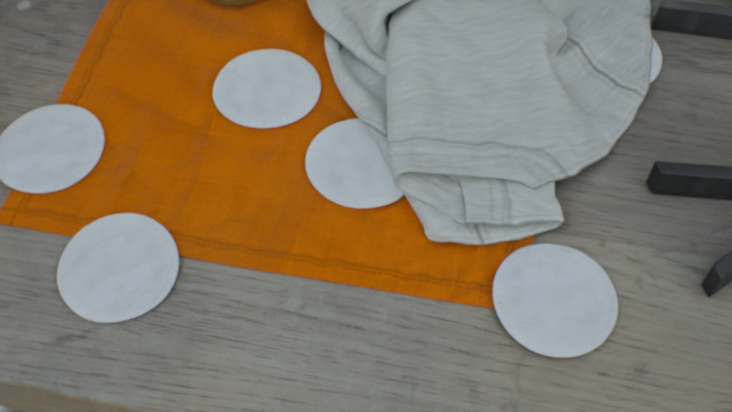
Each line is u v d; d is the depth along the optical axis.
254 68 0.466
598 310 0.383
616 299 0.387
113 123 0.450
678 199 0.420
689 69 0.469
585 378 0.367
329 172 0.426
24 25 0.494
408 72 0.431
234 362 0.373
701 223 0.412
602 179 0.427
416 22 0.445
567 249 0.401
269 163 0.434
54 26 0.493
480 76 0.439
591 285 0.389
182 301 0.391
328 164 0.429
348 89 0.444
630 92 0.454
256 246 0.406
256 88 0.458
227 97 0.455
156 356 0.375
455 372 0.370
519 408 0.360
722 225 0.411
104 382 0.369
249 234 0.410
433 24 0.448
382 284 0.394
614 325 0.381
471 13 0.455
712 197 0.418
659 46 0.479
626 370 0.369
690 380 0.366
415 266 0.399
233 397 0.364
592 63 0.463
